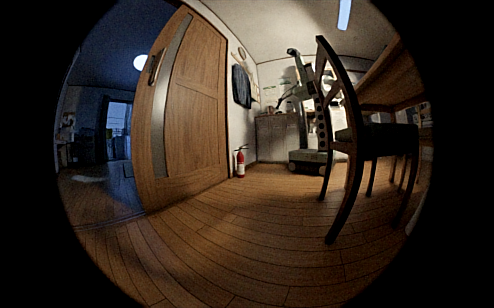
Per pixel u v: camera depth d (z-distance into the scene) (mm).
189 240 301
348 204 196
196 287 92
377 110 381
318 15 565
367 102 411
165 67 516
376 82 171
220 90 1090
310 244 242
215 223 443
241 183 1022
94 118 995
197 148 825
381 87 150
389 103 257
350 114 213
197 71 785
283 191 772
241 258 237
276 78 2101
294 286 89
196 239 315
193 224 414
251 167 1680
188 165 736
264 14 838
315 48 1395
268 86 2198
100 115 1127
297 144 1603
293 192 728
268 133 1819
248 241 325
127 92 1992
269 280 133
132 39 577
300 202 574
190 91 745
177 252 218
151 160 482
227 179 1144
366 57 831
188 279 115
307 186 784
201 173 841
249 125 1720
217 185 975
